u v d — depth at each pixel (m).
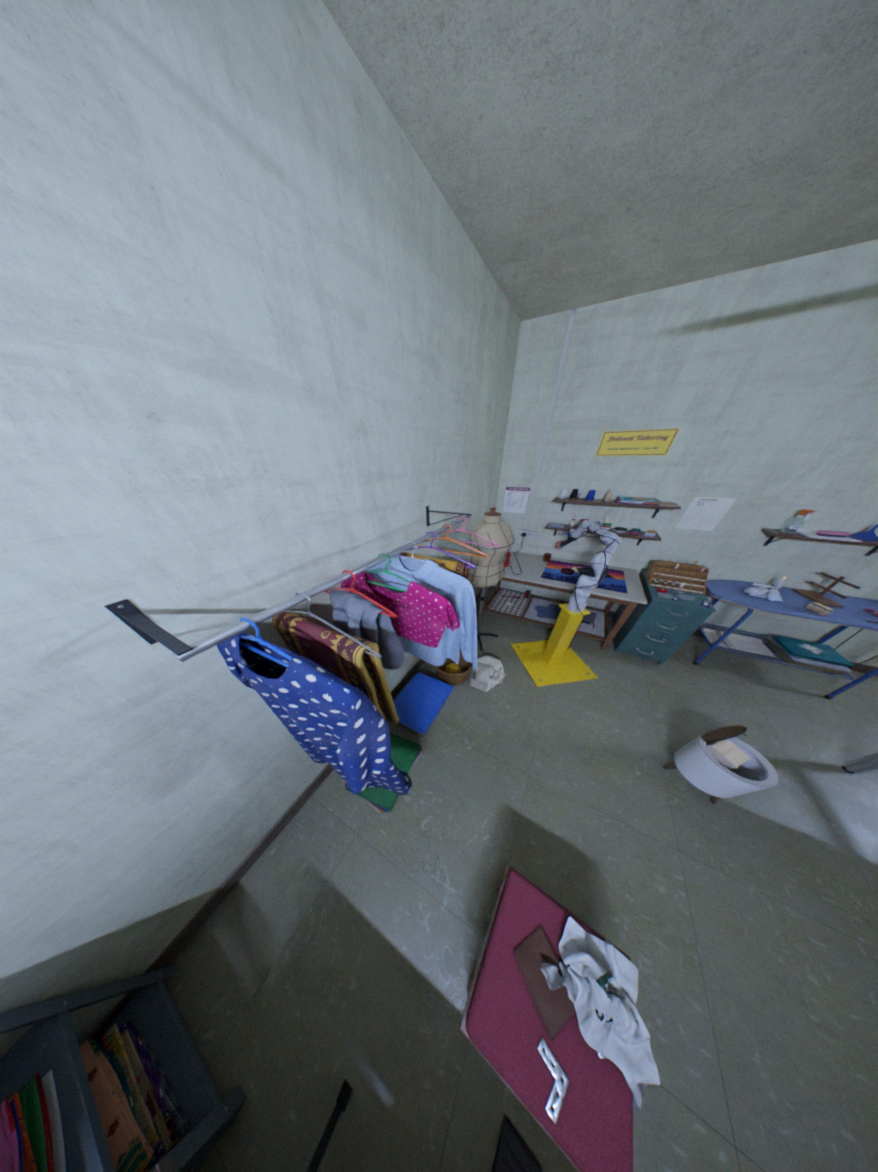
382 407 0.906
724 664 1.994
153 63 0.363
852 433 1.342
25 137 0.309
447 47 0.540
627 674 1.917
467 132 0.683
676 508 1.704
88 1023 0.693
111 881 0.635
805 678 1.862
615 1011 0.560
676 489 1.792
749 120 0.667
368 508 1.000
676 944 0.866
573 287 1.331
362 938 0.885
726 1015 0.756
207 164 0.428
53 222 0.338
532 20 0.508
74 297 0.366
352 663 0.596
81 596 0.455
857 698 1.707
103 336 0.395
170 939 0.832
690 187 0.834
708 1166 0.597
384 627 0.765
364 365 0.794
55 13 0.303
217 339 0.502
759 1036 0.728
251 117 0.453
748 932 0.885
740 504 1.688
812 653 1.713
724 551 1.869
